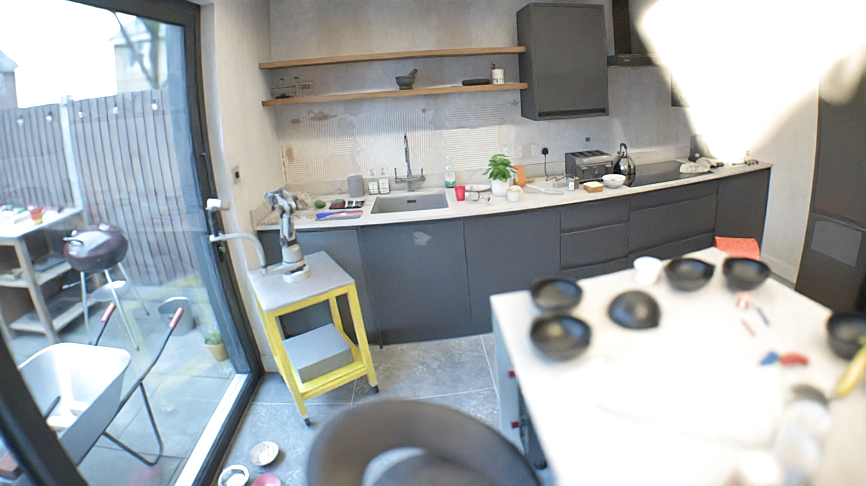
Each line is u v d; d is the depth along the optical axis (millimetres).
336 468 597
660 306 1007
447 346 2145
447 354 2066
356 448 681
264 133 2176
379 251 2040
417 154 2623
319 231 1958
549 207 2242
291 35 2358
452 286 2152
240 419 1372
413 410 844
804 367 665
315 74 2422
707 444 541
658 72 2957
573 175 2513
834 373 612
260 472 1086
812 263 1677
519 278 2235
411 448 780
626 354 867
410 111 2586
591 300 1151
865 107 1371
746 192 2573
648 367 802
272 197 1636
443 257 2121
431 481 727
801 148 2311
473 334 2247
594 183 2398
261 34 2167
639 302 992
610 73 2865
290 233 1567
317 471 565
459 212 2105
